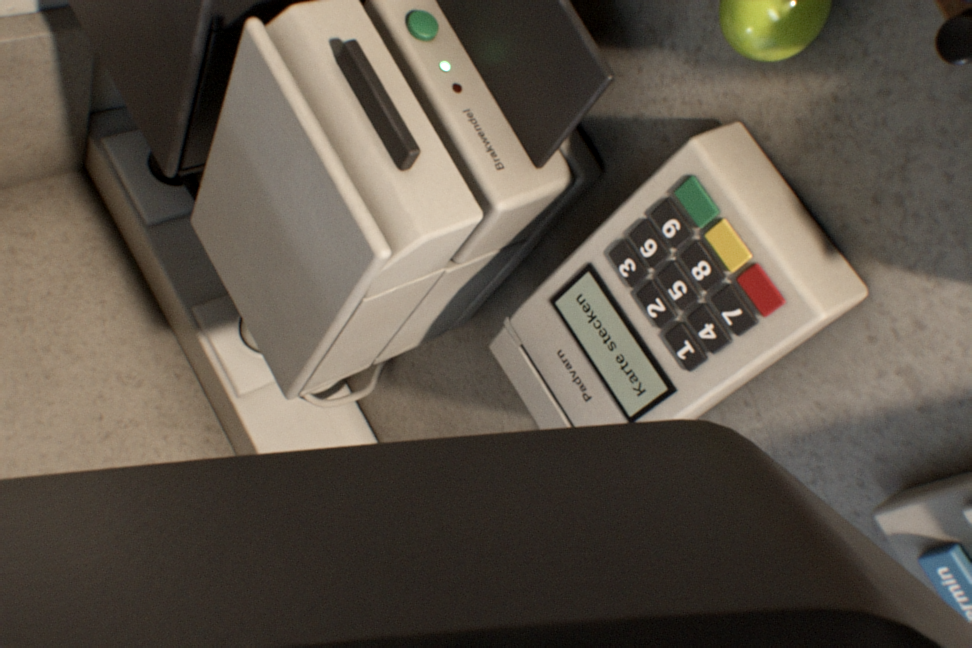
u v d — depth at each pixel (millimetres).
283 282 519
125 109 860
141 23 547
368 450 52
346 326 497
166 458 812
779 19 351
